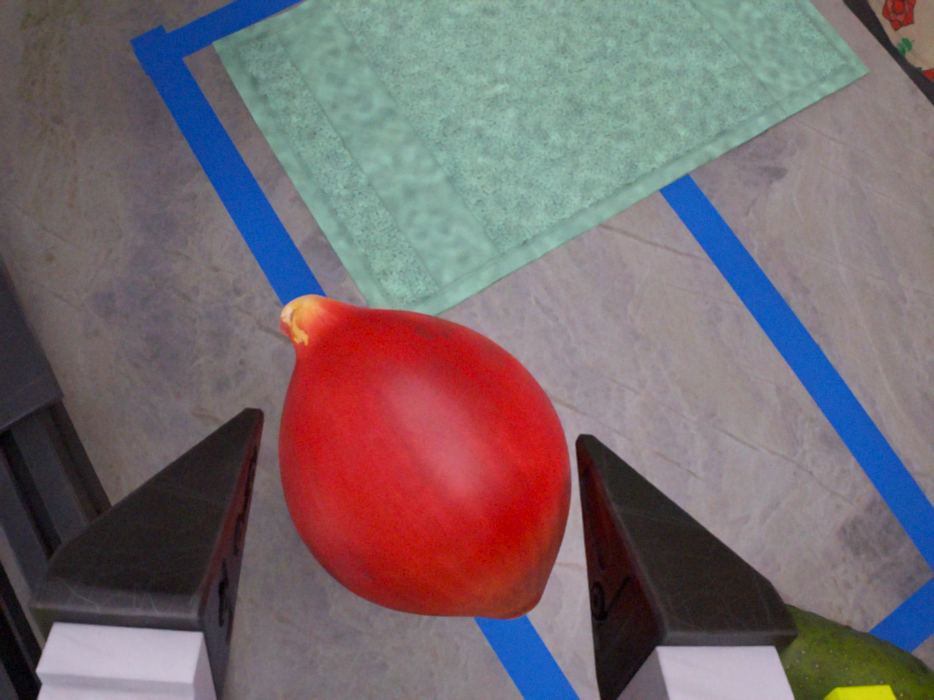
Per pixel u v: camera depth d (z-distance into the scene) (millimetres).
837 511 379
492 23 447
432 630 353
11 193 405
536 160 422
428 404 145
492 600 159
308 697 342
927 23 435
